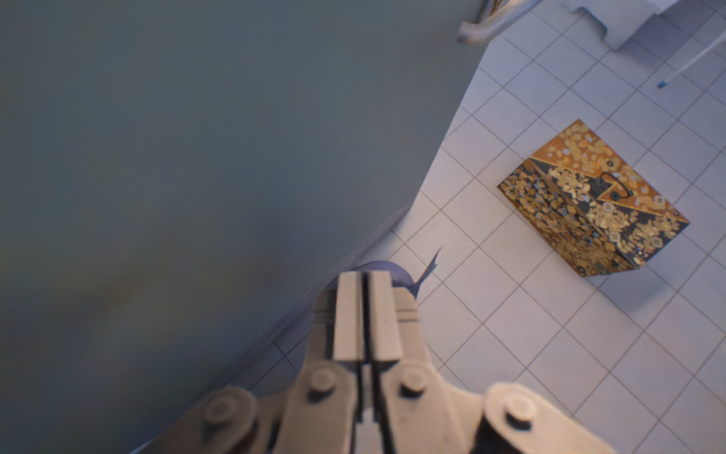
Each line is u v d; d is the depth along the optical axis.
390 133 0.466
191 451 0.056
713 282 1.231
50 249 0.187
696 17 1.532
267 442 0.062
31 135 0.138
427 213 1.327
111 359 0.347
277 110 0.244
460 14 0.349
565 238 1.181
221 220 0.302
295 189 0.370
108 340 0.313
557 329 1.204
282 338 1.220
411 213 1.328
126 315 0.303
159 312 0.348
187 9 0.146
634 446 1.105
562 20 1.547
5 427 0.292
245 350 0.919
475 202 1.333
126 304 0.289
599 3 1.430
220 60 0.177
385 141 0.476
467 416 0.066
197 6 0.148
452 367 1.180
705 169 1.344
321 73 0.250
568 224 1.122
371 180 0.575
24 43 0.115
